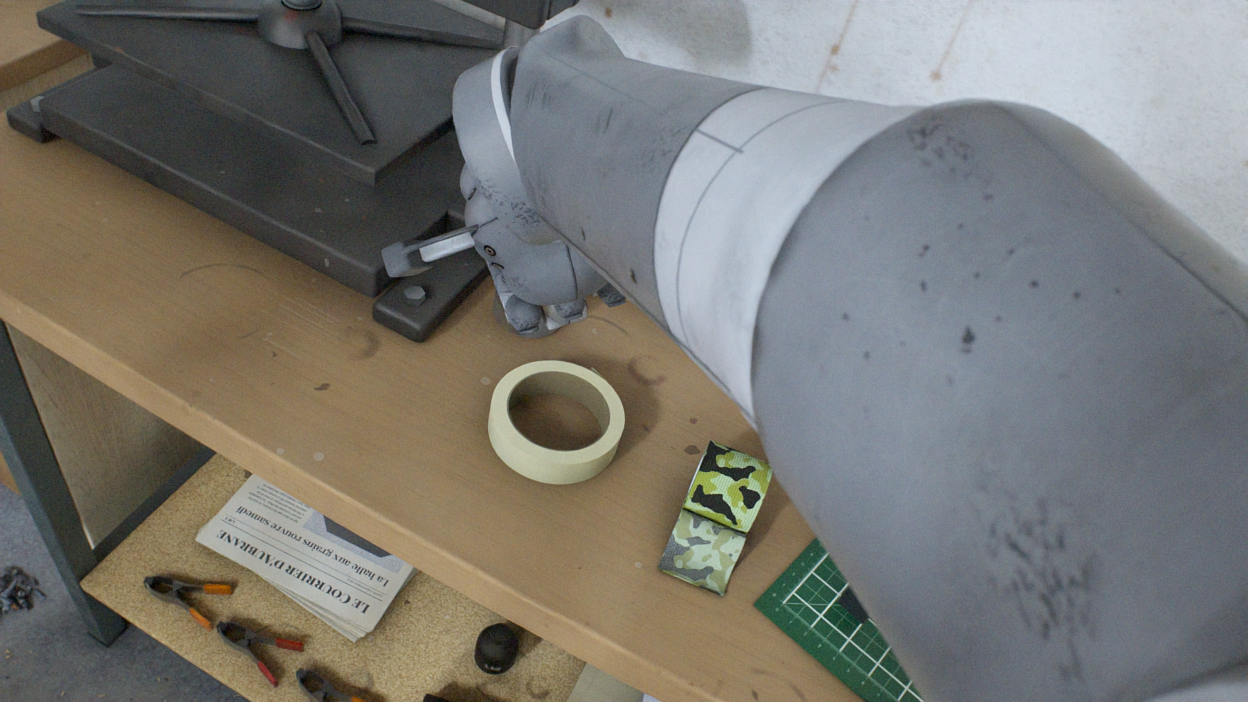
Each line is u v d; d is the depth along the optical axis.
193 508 1.265
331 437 0.634
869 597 0.132
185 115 0.779
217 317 0.687
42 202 0.731
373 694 1.140
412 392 0.680
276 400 0.645
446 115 0.713
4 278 0.663
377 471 0.623
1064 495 0.100
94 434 1.241
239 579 1.207
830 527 0.139
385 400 0.669
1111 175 0.131
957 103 0.146
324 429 0.637
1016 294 0.116
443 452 0.647
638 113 0.243
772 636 0.600
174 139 0.751
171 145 0.745
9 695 1.190
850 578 0.139
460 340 0.730
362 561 1.251
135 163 0.740
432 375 0.697
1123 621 0.090
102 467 1.289
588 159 0.257
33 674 1.221
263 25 0.735
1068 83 0.828
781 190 0.161
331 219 0.723
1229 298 0.108
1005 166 0.131
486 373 0.711
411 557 0.611
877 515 0.124
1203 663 0.083
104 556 1.199
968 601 0.108
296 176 0.752
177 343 0.660
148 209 0.754
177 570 1.193
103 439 1.265
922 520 0.116
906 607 0.120
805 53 0.923
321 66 0.712
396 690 1.151
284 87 0.692
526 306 0.574
